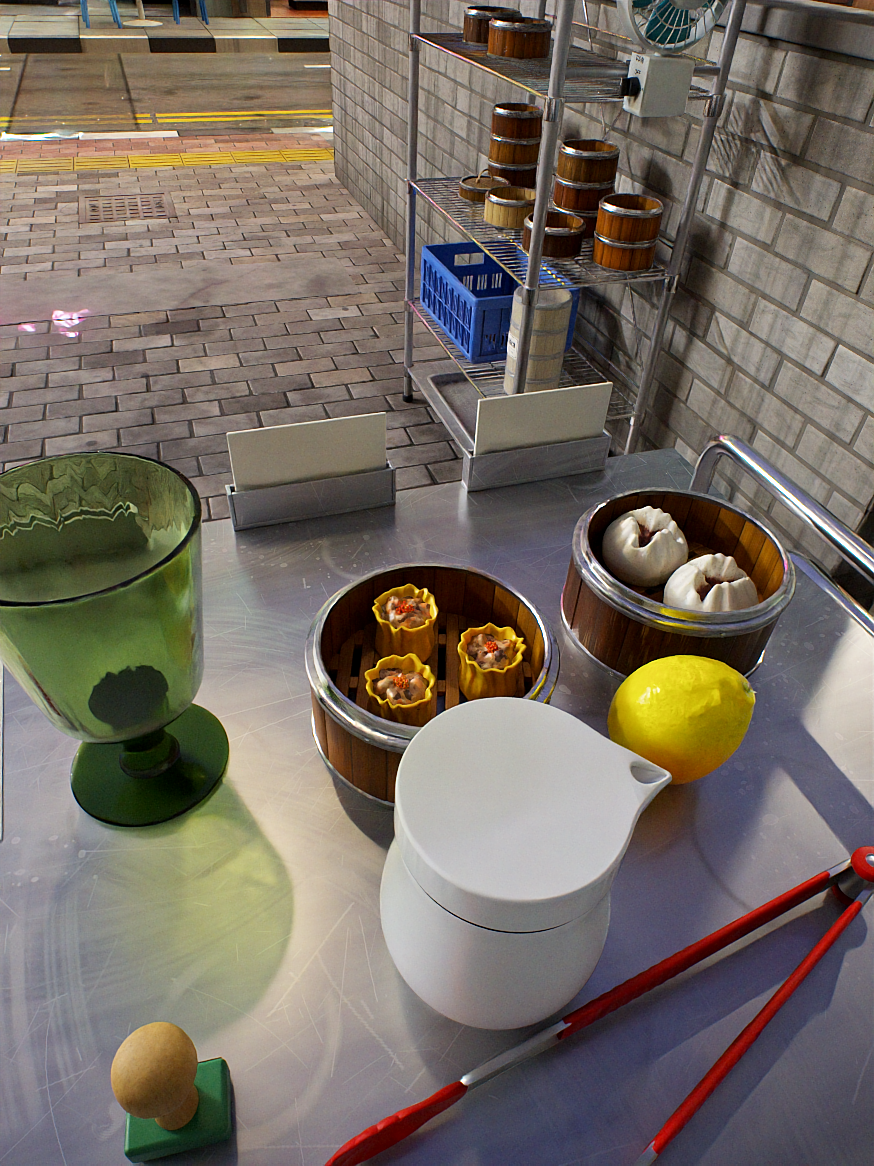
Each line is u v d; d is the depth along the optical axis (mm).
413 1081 303
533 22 1642
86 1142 284
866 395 1292
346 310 3018
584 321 2111
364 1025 317
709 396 1674
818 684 468
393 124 3294
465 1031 317
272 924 346
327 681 371
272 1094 298
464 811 261
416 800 263
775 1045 318
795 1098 304
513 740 283
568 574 489
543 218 1431
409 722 380
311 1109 294
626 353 1953
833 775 419
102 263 3283
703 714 363
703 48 1499
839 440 1369
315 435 533
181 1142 273
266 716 433
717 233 1557
